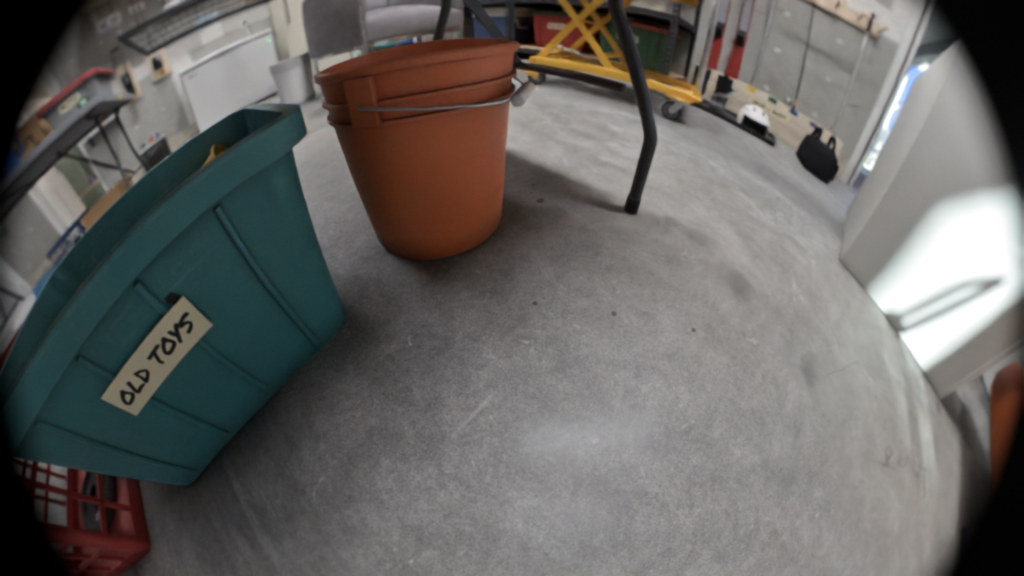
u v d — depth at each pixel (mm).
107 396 85
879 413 250
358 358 356
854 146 888
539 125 820
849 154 952
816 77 839
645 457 286
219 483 220
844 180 1077
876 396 273
